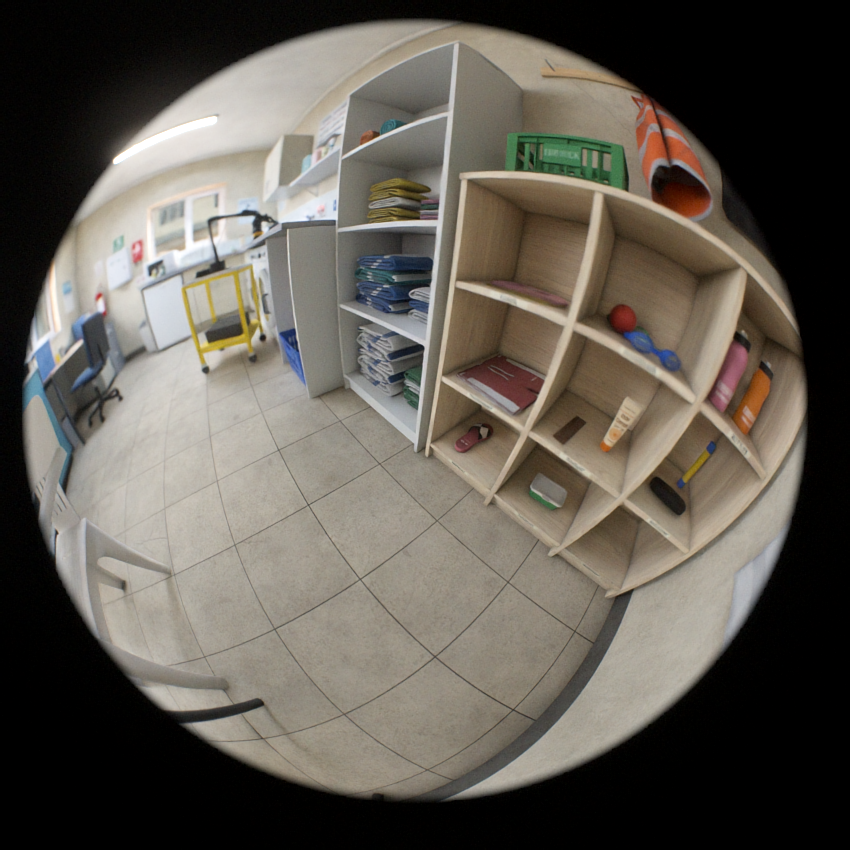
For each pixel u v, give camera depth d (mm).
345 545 679
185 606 340
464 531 750
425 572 632
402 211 679
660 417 390
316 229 776
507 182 348
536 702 242
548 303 460
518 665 370
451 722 230
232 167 1315
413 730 207
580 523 581
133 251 962
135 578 287
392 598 559
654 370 291
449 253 555
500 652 415
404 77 230
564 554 639
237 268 1099
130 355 1626
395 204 659
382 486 875
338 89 558
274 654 346
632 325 373
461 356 773
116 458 643
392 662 398
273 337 1776
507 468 684
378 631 473
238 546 591
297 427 1074
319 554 640
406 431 1069
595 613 454
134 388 1184
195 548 524
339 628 464
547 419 621
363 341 1156
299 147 1080
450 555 680
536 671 340
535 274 681
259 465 874
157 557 418
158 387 1225
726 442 265
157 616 238
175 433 915
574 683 248
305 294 927
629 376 566
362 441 1046
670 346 417
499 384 724
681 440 451
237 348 1742
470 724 217
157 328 1581
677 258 262
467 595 573
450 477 930
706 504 268
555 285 647
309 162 1073
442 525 766
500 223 541
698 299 262
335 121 811
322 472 895
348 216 793
